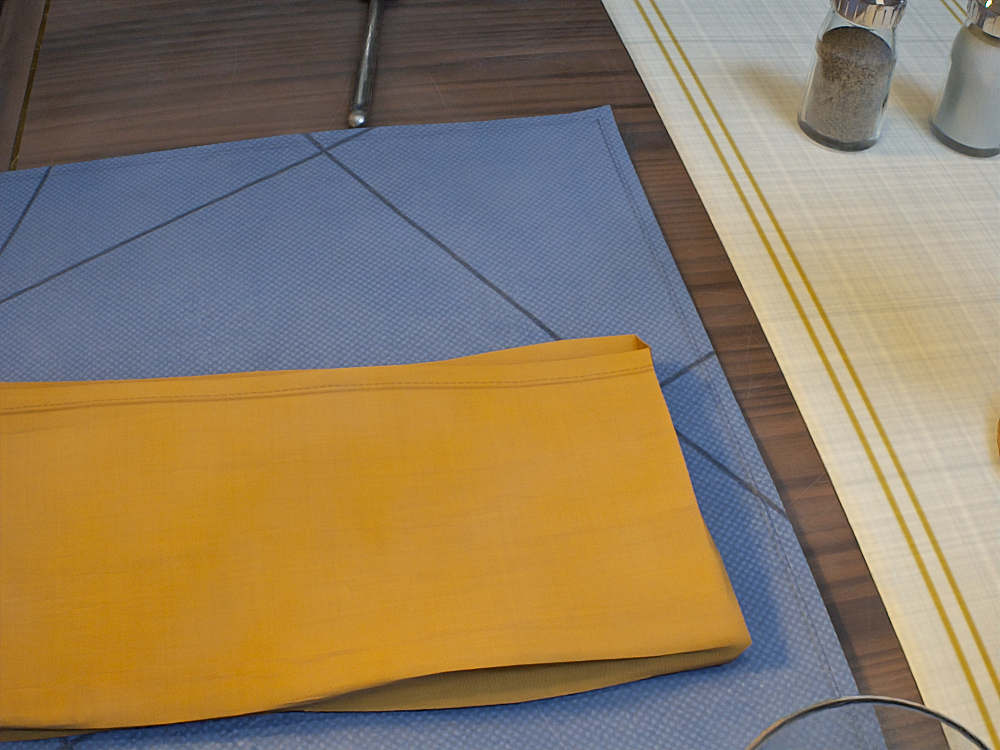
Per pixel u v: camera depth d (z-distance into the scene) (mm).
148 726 351
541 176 543
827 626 387
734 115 588
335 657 359
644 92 599
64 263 491
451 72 602
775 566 404
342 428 417
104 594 372
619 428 421
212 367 455
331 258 500
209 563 380
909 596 400
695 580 381
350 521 395
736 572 403
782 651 382
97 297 478
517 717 363
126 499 390
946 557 411
